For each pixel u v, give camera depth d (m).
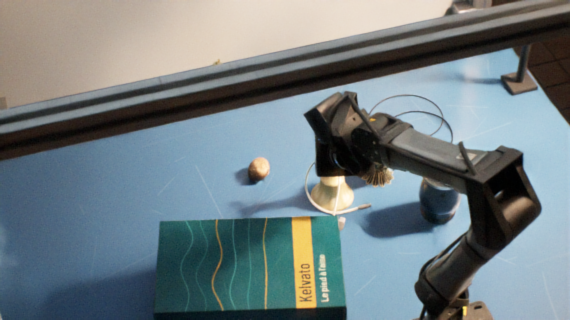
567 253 1.910
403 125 1.587
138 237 1.945
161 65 2.250
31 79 2.168
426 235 1.943
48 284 1.870
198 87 1.177
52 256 1.915
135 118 1.178
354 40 1.234
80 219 1.978
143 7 2.132
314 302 1.688
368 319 1.809
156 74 2.263
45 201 2.012
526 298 1.839
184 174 2.059
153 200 2.011
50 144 1.157
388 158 1.576
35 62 2.142
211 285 1.715
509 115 2.172
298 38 2.318
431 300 1.703
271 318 1.695
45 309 1.831
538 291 1.849
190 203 2.005
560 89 3.375
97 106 1.156
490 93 2.220
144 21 2.156
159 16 2.160
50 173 2.065
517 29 1.262
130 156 2.096
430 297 1.700
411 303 1.833
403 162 1.561
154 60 2.235
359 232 1.949
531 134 2.131
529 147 2.104
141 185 2.039
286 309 1.681
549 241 1.930
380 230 1.952
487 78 2.255
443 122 2.158
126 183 2.044
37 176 2.059
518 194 1.482
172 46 2.224
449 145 1.524
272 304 1.686
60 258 1.912
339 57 1.212
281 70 1.197
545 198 2.006
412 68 1.252
